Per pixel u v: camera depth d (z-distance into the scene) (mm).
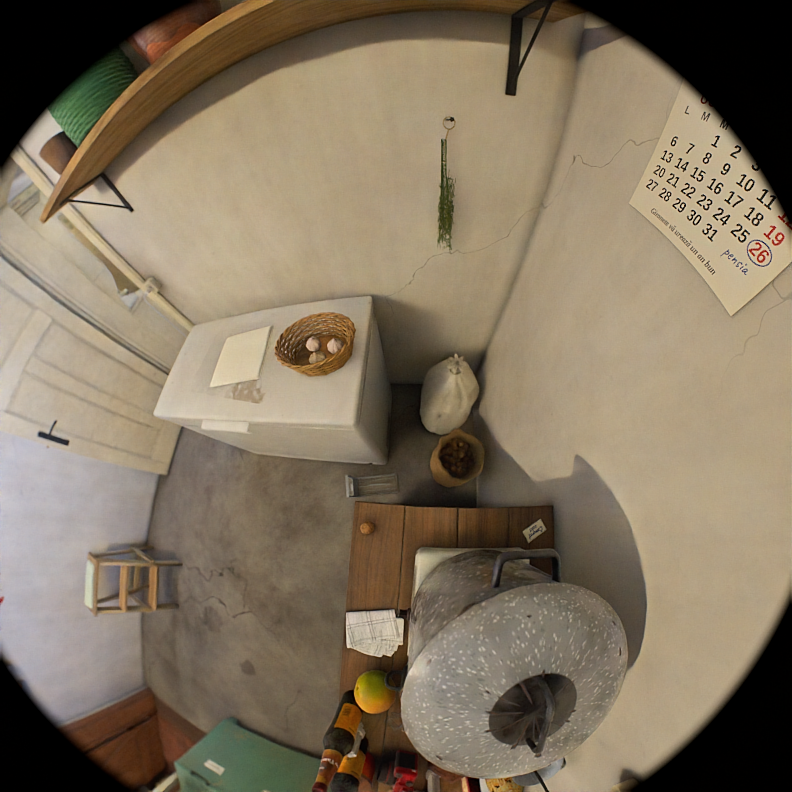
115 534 1113
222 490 1475
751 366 75
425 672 166
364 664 401
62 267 601
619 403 297
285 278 797
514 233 547
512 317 768
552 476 510
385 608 456
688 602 105
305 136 347
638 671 121
